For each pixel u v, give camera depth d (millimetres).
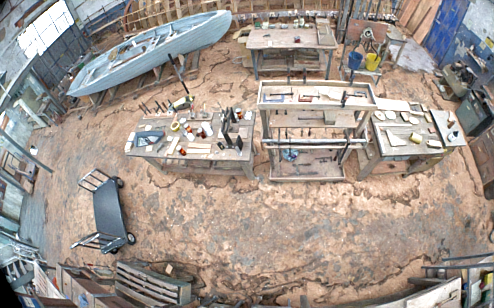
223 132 1595
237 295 1613
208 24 3013
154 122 1945
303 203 2232
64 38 4306
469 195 2077
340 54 3888
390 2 3887
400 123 1808
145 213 2085
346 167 2458
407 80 3492
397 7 5357
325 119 1617
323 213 2157
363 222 2067
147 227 1979
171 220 2069
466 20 2468
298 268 1806
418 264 1668
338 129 2812
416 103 1914
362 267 1764
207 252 1883
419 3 4215
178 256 1818
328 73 3254
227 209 2190
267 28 3110
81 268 808
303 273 1772
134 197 2199
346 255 1862
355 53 3080
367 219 2083
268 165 2515
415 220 2008
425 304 843
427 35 4089
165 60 3193
